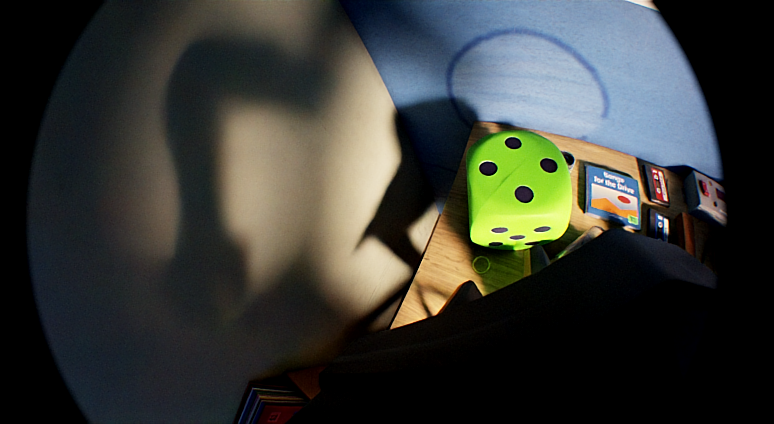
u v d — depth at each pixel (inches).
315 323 23.61
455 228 16.91
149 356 8.53
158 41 5.49
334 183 20.29
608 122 10.69
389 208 30.14
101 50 3.07
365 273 29.78
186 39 6.69
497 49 12.06
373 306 35.11
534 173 9.63
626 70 6.42
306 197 18.03
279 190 15.64
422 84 19.34
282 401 16.66
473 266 14.97
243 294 15.02
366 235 27.31
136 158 6.98
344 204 22.31
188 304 11.20
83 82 2.98
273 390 17.63
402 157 29.19
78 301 4.50
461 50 13.79
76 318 4.21
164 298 9.66
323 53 14.40
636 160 10.53
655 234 7.99
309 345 23.70
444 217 17.72
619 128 10.23
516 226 10.28
